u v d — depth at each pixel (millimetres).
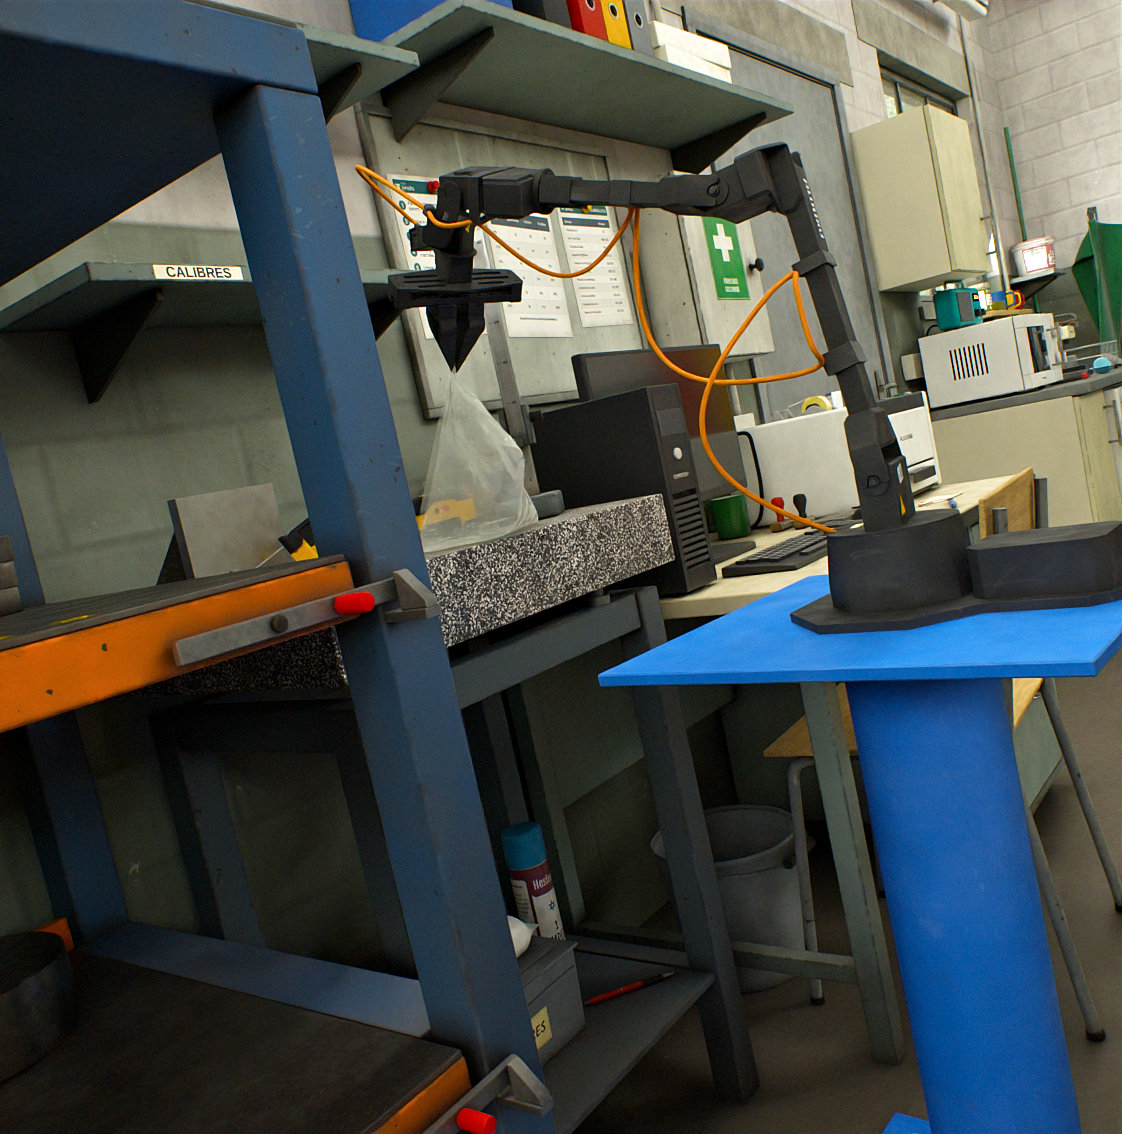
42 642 594
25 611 979
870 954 1550
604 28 1917
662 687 1491
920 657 789
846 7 3740
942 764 936
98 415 1386
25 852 1257
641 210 2431
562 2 1819
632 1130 1543
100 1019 999
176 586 810
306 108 785
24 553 1212
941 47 4600
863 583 947
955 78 4720
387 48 1542
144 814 1377
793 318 3112
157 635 649
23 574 1209
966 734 932
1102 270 5182
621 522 1412
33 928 1255
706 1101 1573
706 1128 1512
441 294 1171
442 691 830
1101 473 3606
